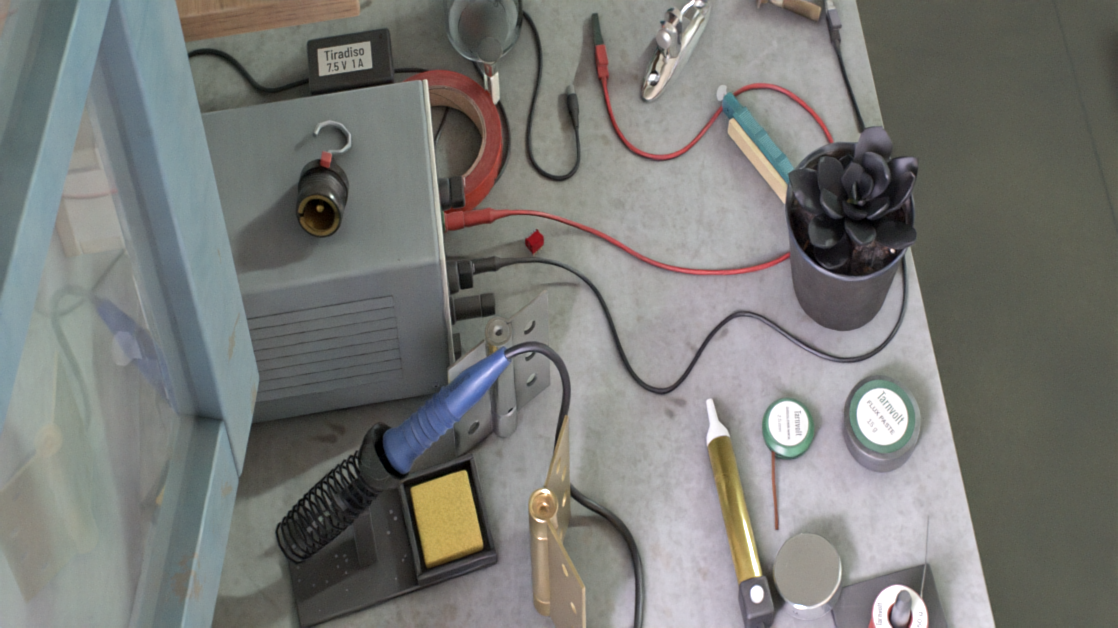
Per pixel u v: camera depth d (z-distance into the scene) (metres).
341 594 1.419
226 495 1.105
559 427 1.374
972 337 2.408
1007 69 2.586
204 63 1.638
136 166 0.934
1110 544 2.283
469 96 1.592
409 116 1.422
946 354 2.398
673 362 1.505
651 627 1.410
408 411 1.490
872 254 1.471
